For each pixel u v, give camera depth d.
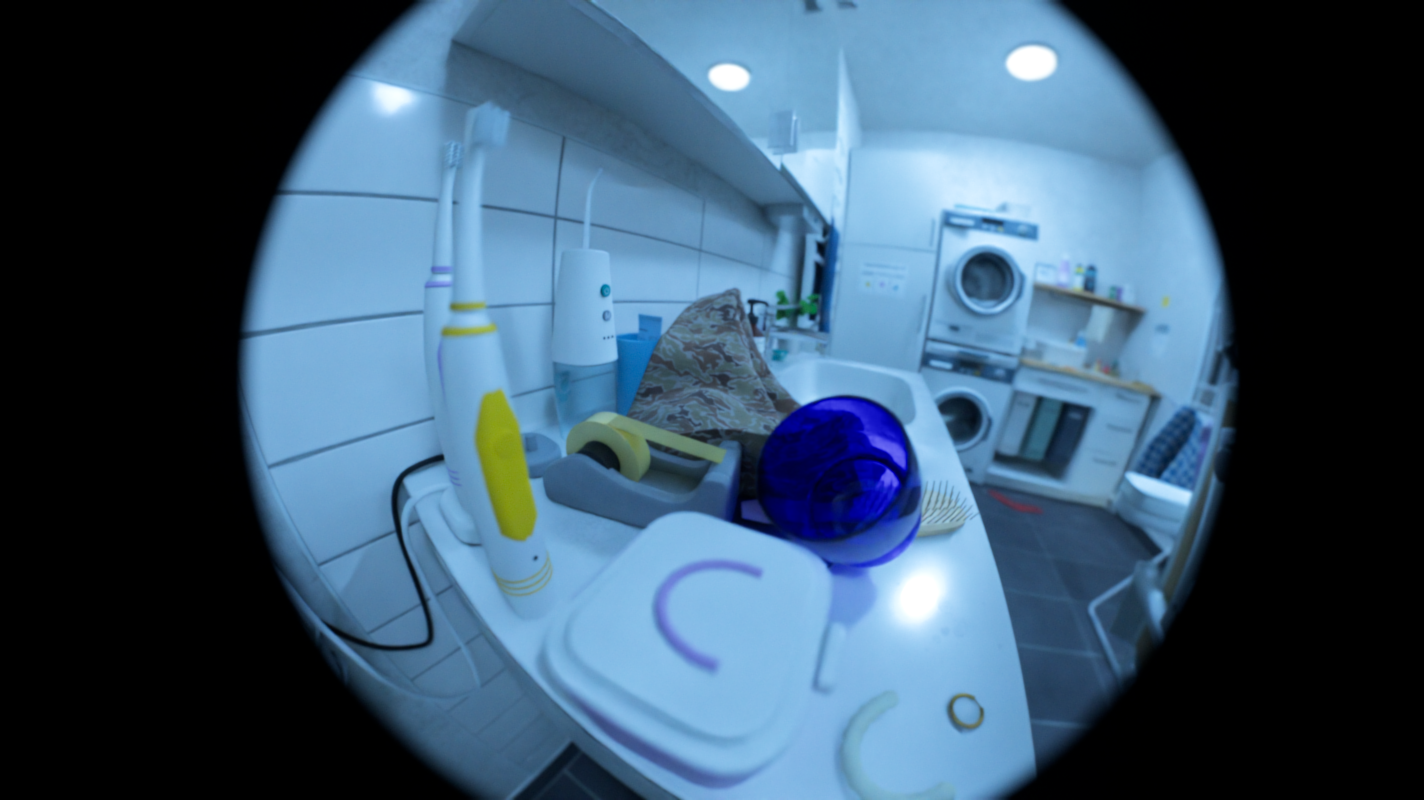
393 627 0.174
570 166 0.297
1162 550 0.787
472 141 0.072
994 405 1.638
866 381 0.880
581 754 0.427
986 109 1.360
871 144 2.086
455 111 0.170
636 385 0.377
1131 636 0.234
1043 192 1.574
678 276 0.527
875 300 1.852
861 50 1.190
